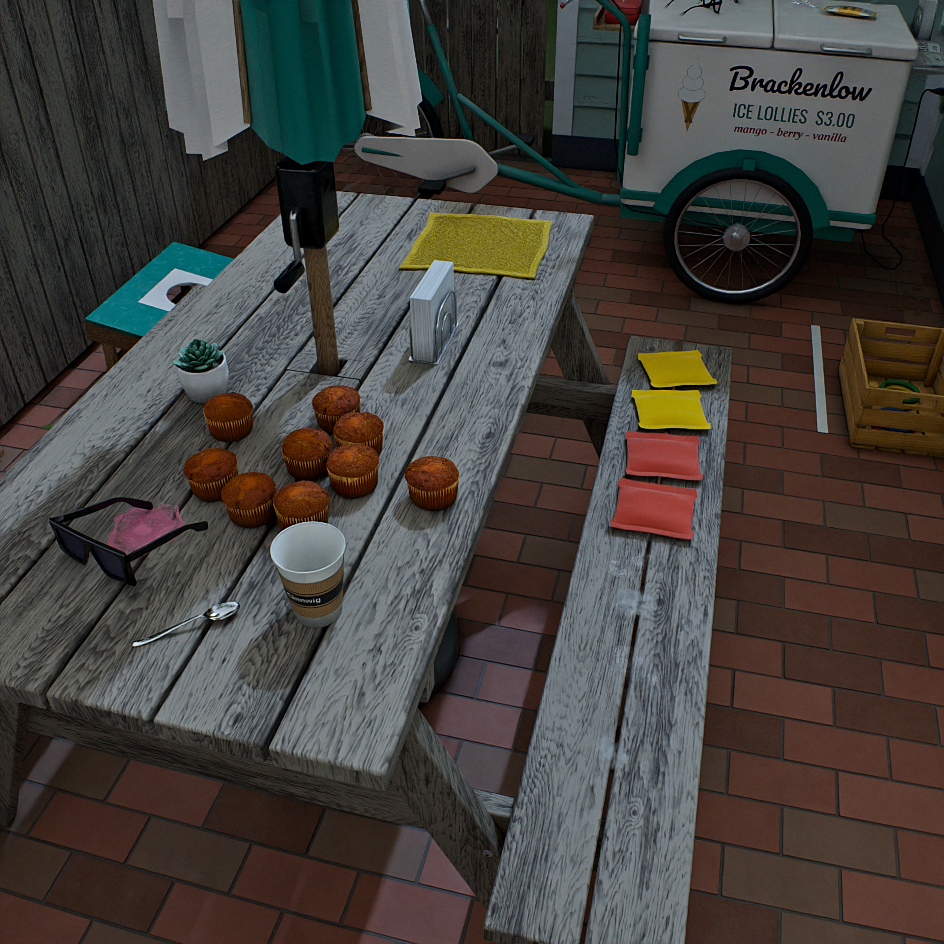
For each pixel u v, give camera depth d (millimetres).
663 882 1213
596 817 1289
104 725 1468
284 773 1412
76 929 1600
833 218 3137
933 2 2996
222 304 1823
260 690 1090
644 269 3557
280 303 1823
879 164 2993
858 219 3117
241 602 1200
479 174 3626
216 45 1155
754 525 2416
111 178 3056
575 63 4083
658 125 3102
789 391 2898
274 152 4185
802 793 1802
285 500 1273
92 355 3107
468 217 2120
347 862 1703
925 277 3503
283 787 1440
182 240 3556
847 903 1625
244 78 1185
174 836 1743
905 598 2205
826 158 3026
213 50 1157
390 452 1445
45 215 2766
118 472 1413
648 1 2831
